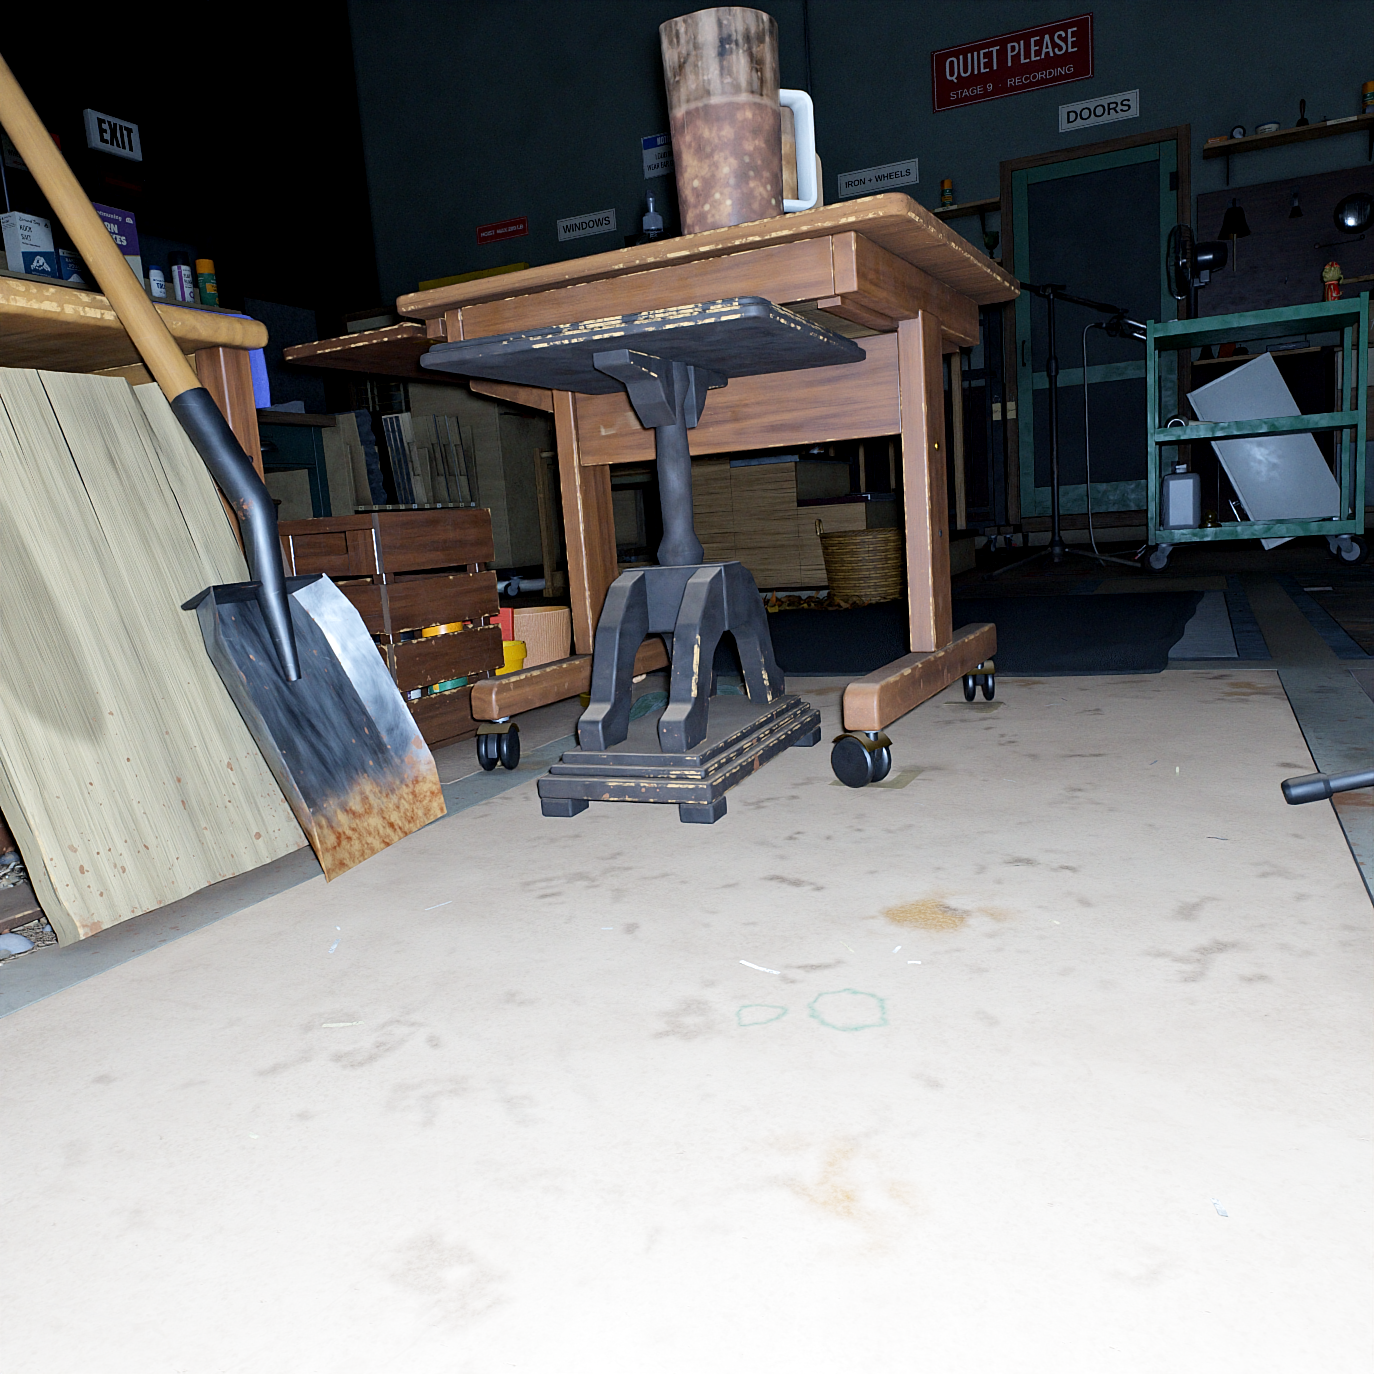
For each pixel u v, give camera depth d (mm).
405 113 7931
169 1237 519
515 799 1314
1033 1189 508
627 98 7209
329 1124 610
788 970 769
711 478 4491
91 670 993
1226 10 5752
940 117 6425
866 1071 624
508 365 1208
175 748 1039
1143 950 759
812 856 1017
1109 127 6069
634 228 7342
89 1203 551
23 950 984
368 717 1220
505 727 1457
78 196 1094
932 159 6483
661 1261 477
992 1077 608
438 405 5181
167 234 6589
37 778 917
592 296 1299
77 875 918
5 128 1094
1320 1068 593
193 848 1018
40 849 906
